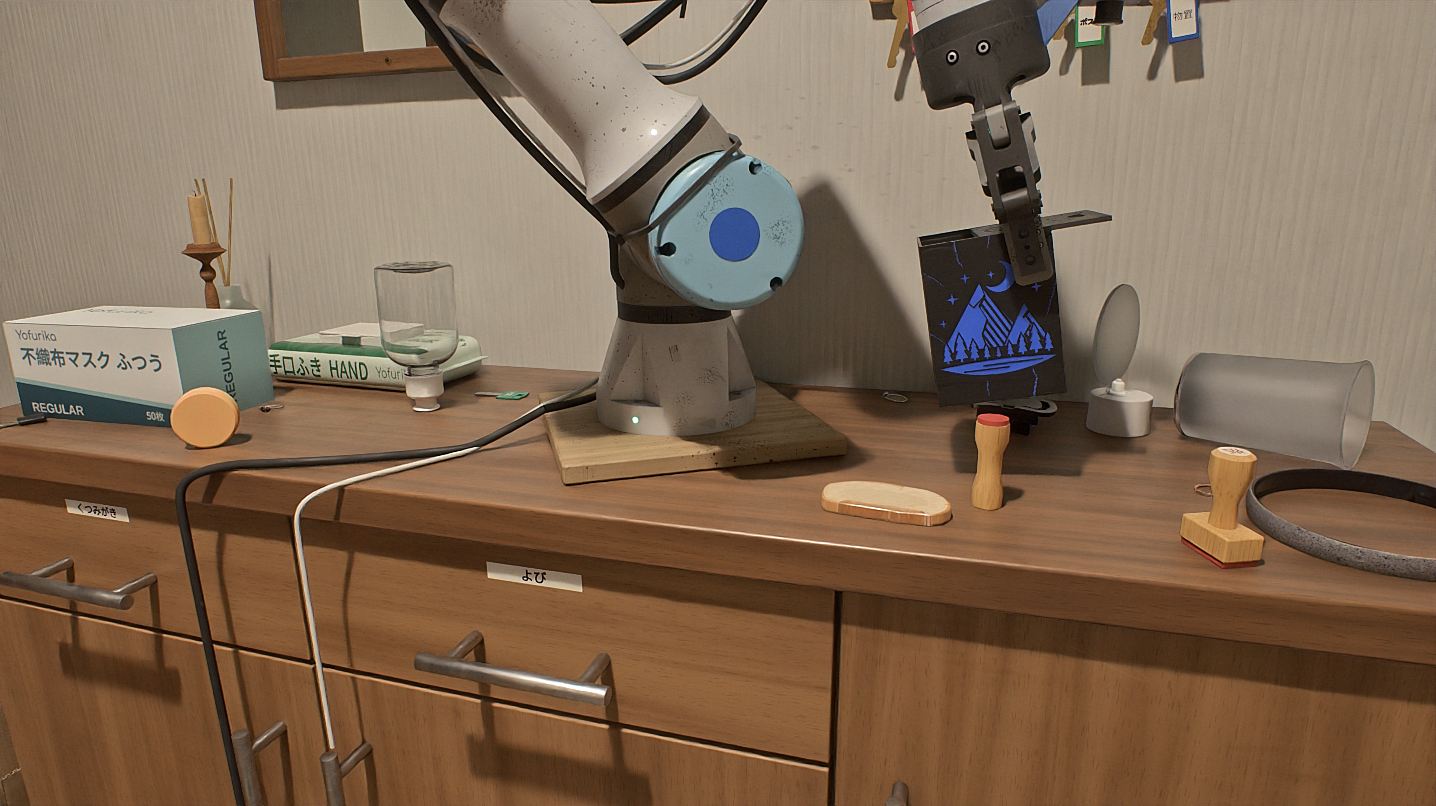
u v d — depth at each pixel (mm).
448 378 824
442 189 895
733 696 519
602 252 858
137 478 615
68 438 664
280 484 572
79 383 705
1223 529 430
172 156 994
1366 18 621
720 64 774
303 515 573
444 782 616
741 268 473
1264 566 425
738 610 502
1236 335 703
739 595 499
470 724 593
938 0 480
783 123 771
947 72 487
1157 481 547
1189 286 705
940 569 445
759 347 834
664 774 552
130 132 1004
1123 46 674
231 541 619
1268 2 637
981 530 474
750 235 469
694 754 540
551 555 533
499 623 561
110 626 689
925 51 495
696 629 515
